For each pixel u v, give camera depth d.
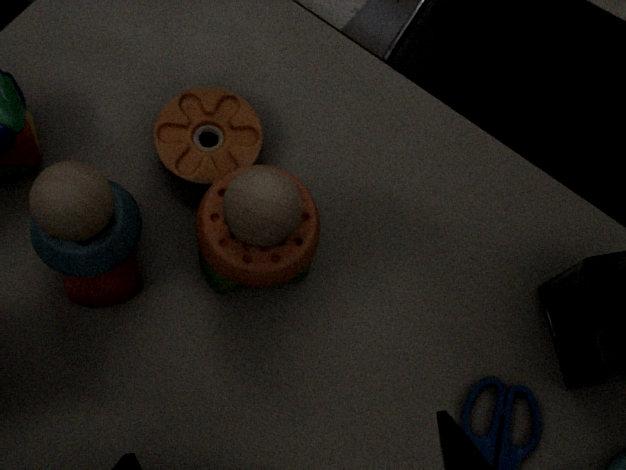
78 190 0.393
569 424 0.505
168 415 0.478
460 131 0.570
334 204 0.539
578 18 0.983
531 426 0.502
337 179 0.545
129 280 0.483
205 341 0.496
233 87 0.561
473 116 0.919
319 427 0.486
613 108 0.948
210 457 0.472
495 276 0.534
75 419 0.471
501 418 0.501
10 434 0.463
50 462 0.461
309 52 0.578
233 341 0.498
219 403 0.484
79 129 0.536
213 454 0.473
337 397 0.494
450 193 0.552
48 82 0.545
